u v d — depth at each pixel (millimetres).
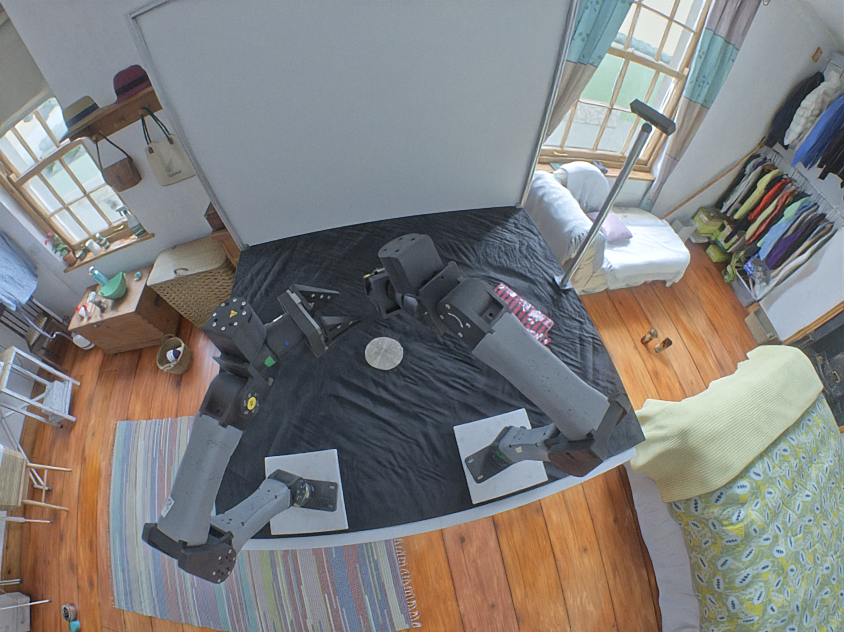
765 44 764
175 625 798
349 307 930
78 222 1201
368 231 1122
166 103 515
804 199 1233
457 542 1261
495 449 585
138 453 1337
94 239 1364
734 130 1462
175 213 1420
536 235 1137
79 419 1369
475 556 1220
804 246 1314
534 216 1785
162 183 1167
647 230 1953
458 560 1209
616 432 721
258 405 365
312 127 765
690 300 2143
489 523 1314
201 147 686
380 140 864
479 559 1210
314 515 593
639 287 2190
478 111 835
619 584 1064
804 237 1365
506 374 333
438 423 743
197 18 380
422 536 1277
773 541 540
